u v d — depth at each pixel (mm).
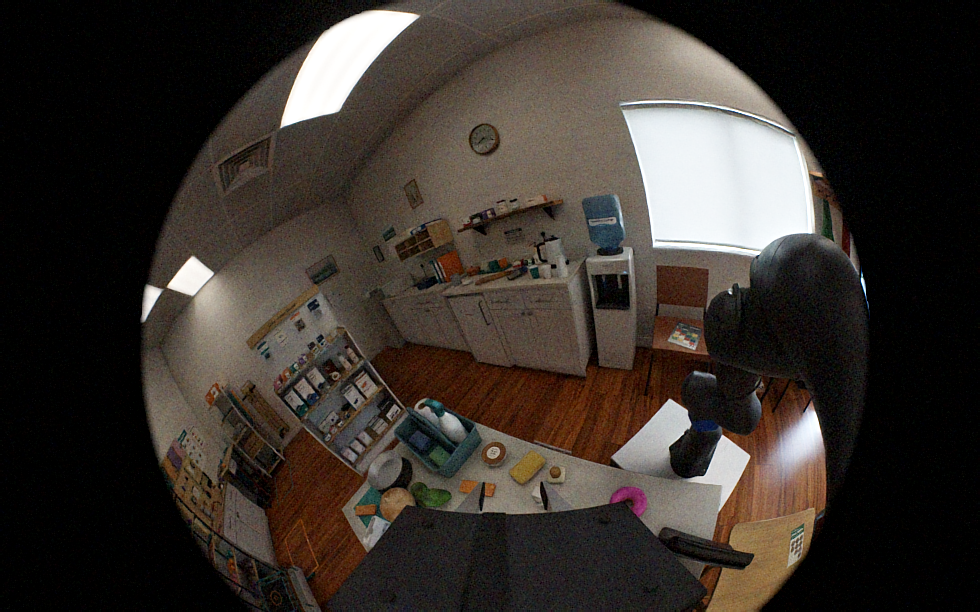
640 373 1663
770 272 82
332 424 1545
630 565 52
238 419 1599
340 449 1692
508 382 2130
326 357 1598
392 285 2832
